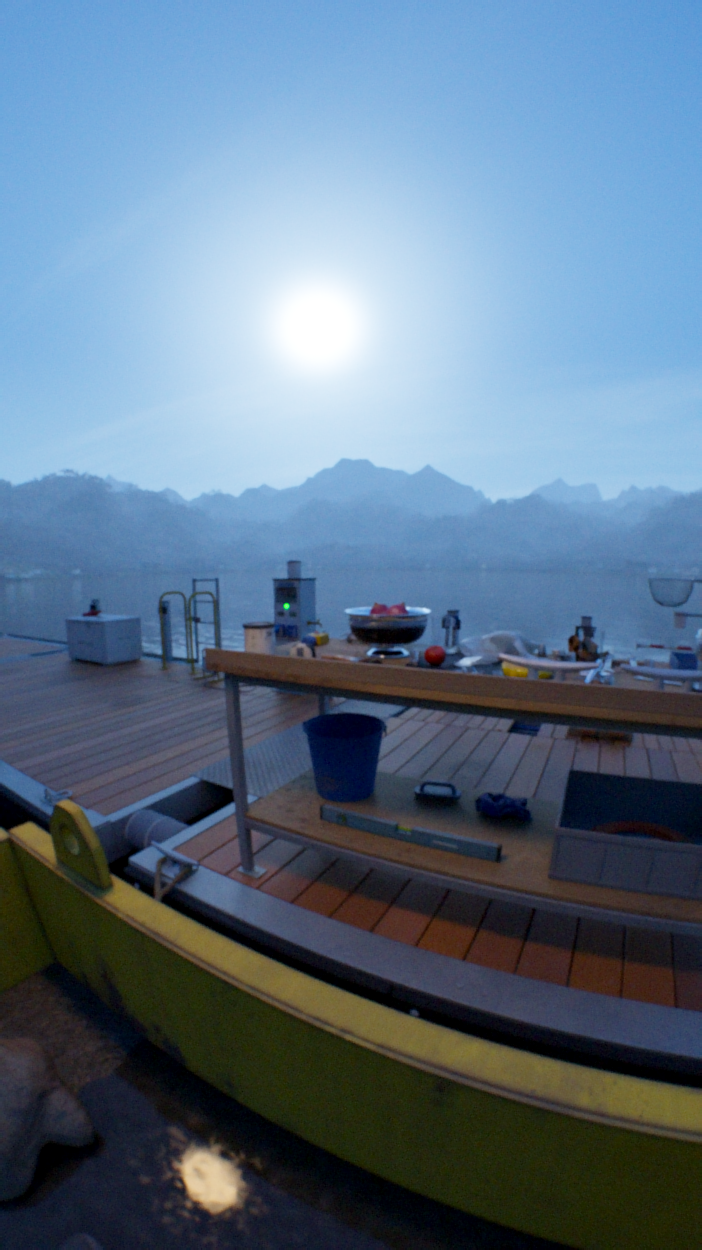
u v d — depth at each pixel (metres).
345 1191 0.344
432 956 1.217
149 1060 0.497
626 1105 0.252
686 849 1.016
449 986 1.100
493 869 1.258
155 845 1.640
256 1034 0.399
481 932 1.309
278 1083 0.403
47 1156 0.335
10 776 2.271
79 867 0.542
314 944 1.272
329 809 1.540
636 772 2.386
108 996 0.559
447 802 1.665
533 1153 0.271
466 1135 0.299
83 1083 0.442
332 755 1.638
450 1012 1.024
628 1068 0.814
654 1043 0.834
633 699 0.939
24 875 0.617
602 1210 0.246
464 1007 1.042
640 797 1.429
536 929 1.300
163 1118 0.415
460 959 1.205
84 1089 0.434
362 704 3.833
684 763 2.446
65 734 2.991
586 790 1.510
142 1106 0.427
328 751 1.639
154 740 2.965
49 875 0.561
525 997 1.040
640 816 1.435
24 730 3.017
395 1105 0.330
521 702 1.056
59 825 0.548
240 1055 0.424
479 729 3.213
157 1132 0.395
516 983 1.091
